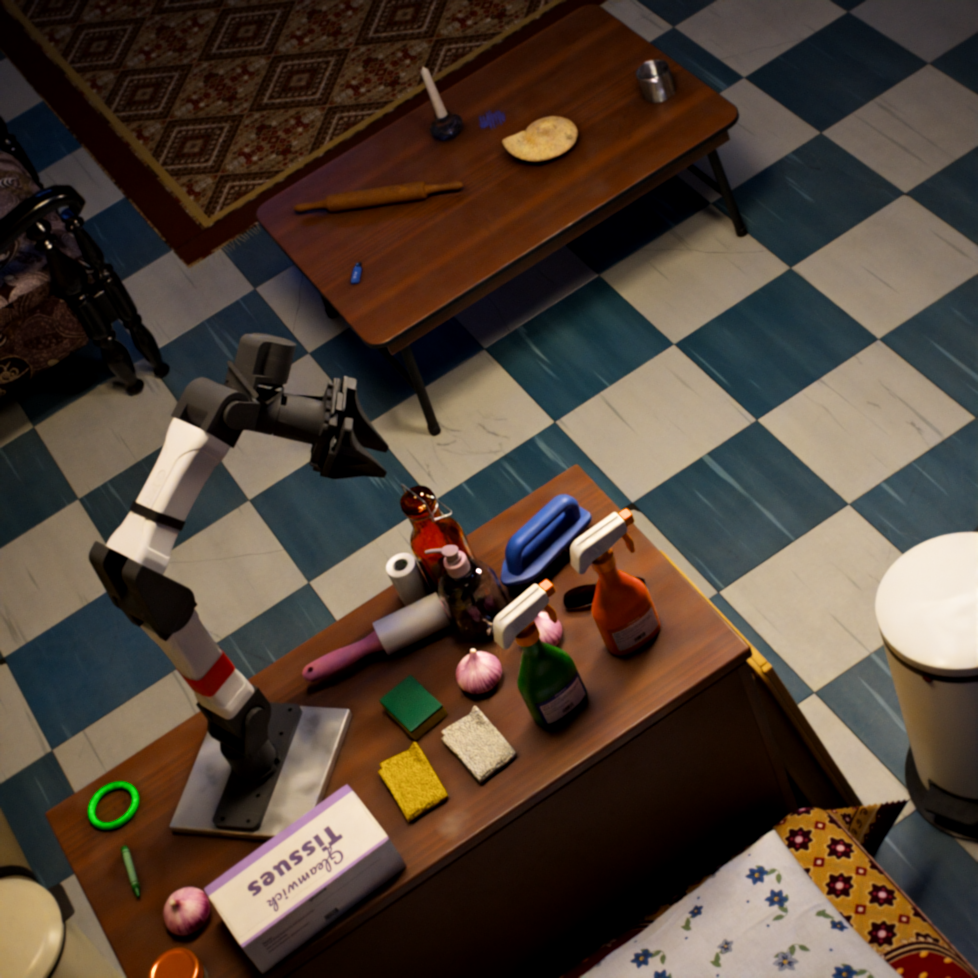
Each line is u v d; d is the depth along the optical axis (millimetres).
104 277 4377
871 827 3061
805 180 4400
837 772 3130
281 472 4296
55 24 5772
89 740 3965
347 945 2634
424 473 4166
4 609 4277
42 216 4215
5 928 3229
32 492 4493
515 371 4282
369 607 2949
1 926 3234
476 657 2762
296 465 4296
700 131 4091
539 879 2761
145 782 2861
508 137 4191
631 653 2752
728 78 4708
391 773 2724
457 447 4187
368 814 2620
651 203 4502
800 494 3831
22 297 4373
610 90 4267
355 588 4016
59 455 4547
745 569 3754
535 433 4146
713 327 4191
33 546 4377
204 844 2758
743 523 3827
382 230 4190
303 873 2590
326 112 5095
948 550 3102
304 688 2886
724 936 2675
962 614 3014
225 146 5130
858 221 4267
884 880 2803
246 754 2707
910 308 4059
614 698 2712
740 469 3917
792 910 2685
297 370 4493
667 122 4141
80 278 4336
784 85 4631
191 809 2783
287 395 2561
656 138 4118
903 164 4340
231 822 2735
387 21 5278
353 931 2623
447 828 2656
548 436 4129
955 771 3183
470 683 2760
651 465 3993
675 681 2700
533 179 4151
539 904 2794
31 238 4242
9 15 5880
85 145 5321
